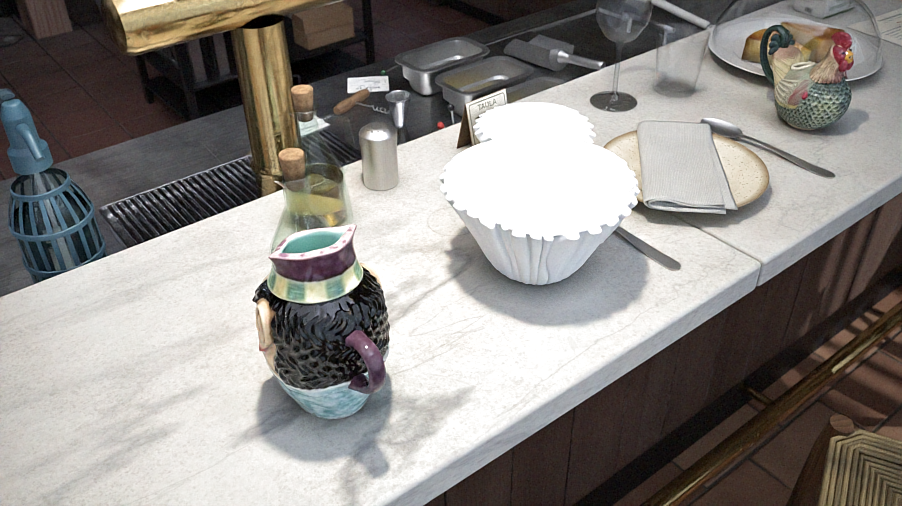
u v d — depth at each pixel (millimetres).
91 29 4314
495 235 784
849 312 2252
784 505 1821
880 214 2004
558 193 918
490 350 789
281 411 730
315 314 634
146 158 1376
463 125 1086
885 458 1035
